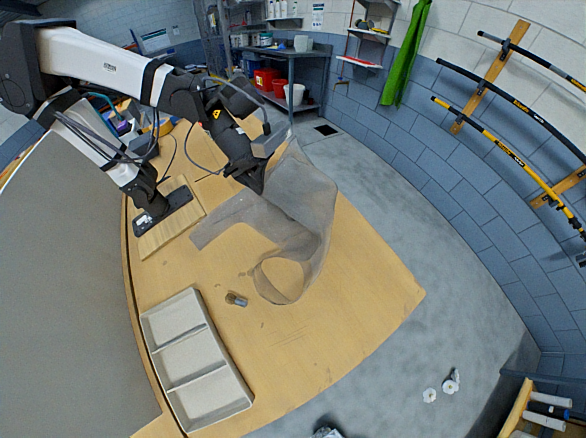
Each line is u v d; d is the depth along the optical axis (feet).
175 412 0.573
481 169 2.897
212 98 0.685
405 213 4.543
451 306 3.155
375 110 4.856
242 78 0.662
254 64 7.462
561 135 1.000
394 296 1.030
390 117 4.536
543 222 1.869
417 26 2.174
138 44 9.323
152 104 0.570
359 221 1.328
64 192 0.690
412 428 1.871
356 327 0.942
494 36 1.137
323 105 6.754
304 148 5.880
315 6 3.649
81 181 0.886
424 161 4.330
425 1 1.566
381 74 3.852
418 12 1.824
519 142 1.857
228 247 1.207
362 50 3.763
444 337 2.805
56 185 0.628
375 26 2.939
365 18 2.927
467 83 2.201
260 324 0.956
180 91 0.565
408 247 4.001
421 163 4.458
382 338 0.896
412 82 3.281
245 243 1.225
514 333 2.487
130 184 0.869
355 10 2.950
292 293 1.057
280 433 2.026
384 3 2.304
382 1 2.214
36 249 0.412
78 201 0.812
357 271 1.127
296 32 5.083
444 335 2.829
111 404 0.397
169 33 10.320
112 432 0.303
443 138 3.450
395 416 2.071
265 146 0.723
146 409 0.538
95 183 1.066
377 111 4.806
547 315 1.905
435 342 2.779
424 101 3.335
